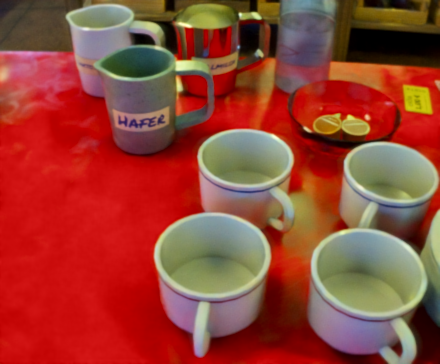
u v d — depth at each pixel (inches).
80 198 20.91
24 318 16.53
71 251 18.81
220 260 17.79
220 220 16.87
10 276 17.82
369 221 17.21
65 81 27.73
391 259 16.49
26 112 25.48
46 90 27.03
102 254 18.75
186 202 20.89
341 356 15.81
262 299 15.90
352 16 89.00
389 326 14.33
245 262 17.42
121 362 15.51
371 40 100.16
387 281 16.98
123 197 21.03
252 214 18.61
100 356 15.64
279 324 16.69
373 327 14.27
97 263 18.43
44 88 27.19
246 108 25.96
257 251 16.56
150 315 16.86
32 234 19.37
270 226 19.00
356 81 28.22
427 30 87.08
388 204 17.49
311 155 23.28
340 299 16.71
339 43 87.14
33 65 29.08
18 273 17.94
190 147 23.55
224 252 17.66
